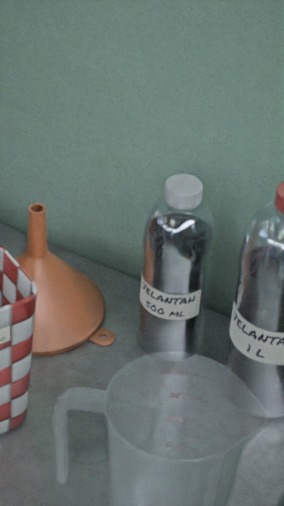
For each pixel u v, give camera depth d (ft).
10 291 3.507
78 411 3.731
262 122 3.614
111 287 4.193
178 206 3.556
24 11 3.854
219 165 3.790
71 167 4.129
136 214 4.094
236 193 3.817
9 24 3.917
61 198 4.238
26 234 4.399
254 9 3.412
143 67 3.731
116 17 3.679
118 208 4.122
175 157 3.865
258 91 3.560
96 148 4.021
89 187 4.138
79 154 4.076
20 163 4.247
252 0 3.399
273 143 3.636
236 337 3.607
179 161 3.866
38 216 3.796
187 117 3.751
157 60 3.689
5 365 3.431
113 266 4.293
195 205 3.570
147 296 3.770
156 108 3.795
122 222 4.149
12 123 4.158
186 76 3.665
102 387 3.816
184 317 3.773
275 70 3.489
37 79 3.986
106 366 3.890
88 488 3.498
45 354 3.906
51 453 3.594
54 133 4.082
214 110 3.682
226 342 4.006
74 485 3.504
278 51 3.448
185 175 3.607
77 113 3.978
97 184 4.110
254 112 3.609
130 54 3.729
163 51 3.658
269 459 3.618
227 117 3.671
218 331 4.046
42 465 3.556
